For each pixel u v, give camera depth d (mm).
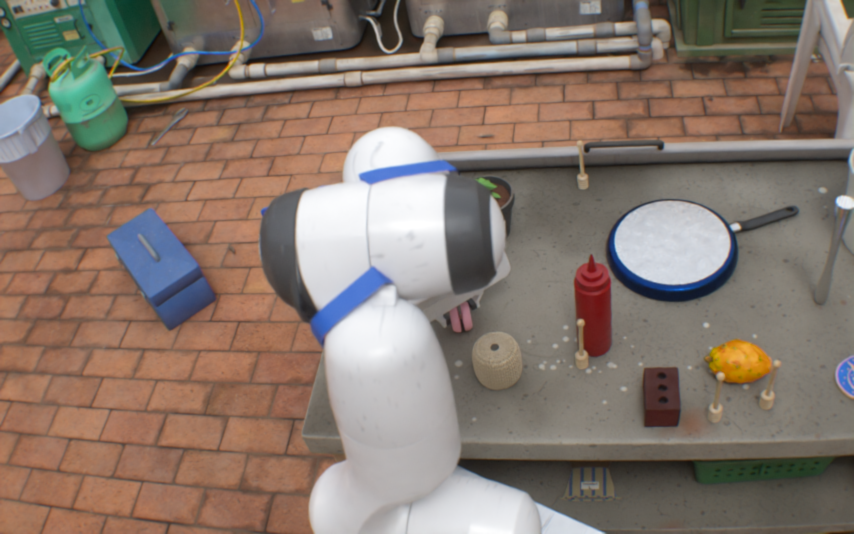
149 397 2400
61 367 2548
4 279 2925
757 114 2829
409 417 668
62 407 2426
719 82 2992
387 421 666
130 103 3565
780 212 1388
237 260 2758
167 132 3407
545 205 1522
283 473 2138
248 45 3607
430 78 3277
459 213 662
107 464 2246
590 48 3161
